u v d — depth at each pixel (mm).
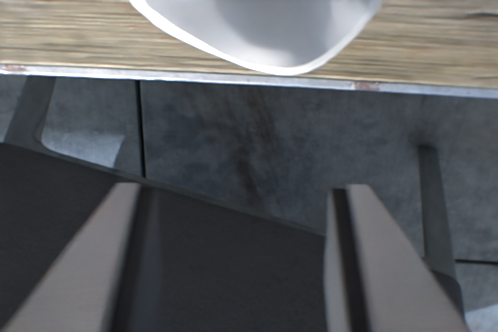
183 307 1073
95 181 1169
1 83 1477
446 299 81
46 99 1271
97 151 1568
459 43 310
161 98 1473
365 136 1493
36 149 1197
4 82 1475
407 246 89
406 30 308
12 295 1003
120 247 90
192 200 1207
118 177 1192
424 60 317
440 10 301
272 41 230
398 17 305
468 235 1639
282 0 225
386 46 314
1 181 1115
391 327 77
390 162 1530
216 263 1140
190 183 1605
